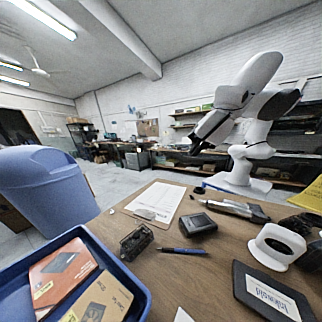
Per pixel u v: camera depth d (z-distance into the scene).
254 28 1.379
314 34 1.204
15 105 2.923
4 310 0.179
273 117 0.294
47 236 0.857
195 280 0.215
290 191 1.579
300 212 0.398
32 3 1.103
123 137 3.490
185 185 0.627
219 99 0.248
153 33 1.452
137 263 0.245
